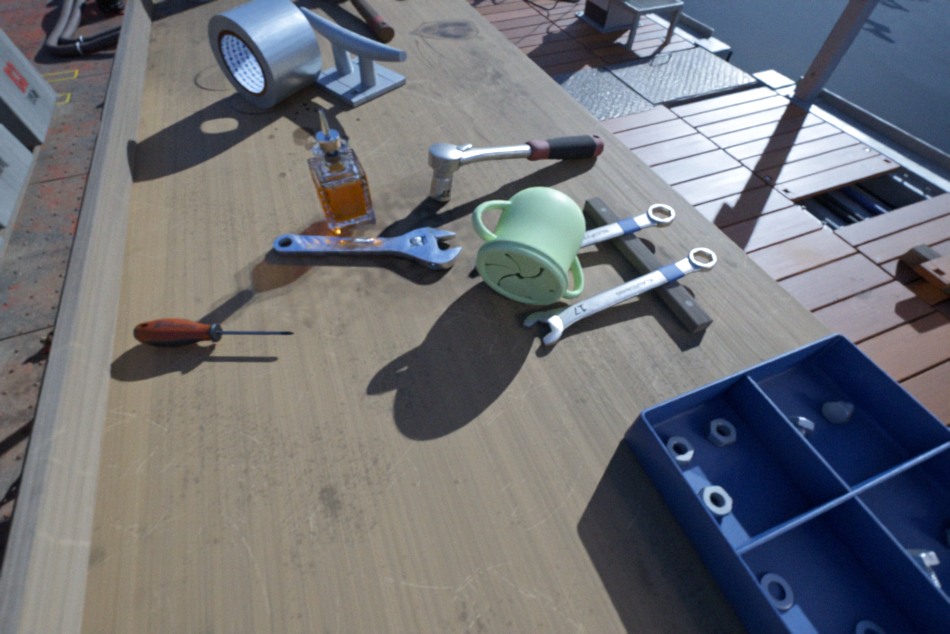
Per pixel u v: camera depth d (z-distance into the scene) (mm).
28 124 1861
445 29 859
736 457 338
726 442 336
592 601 285
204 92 707
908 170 1911
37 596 254
